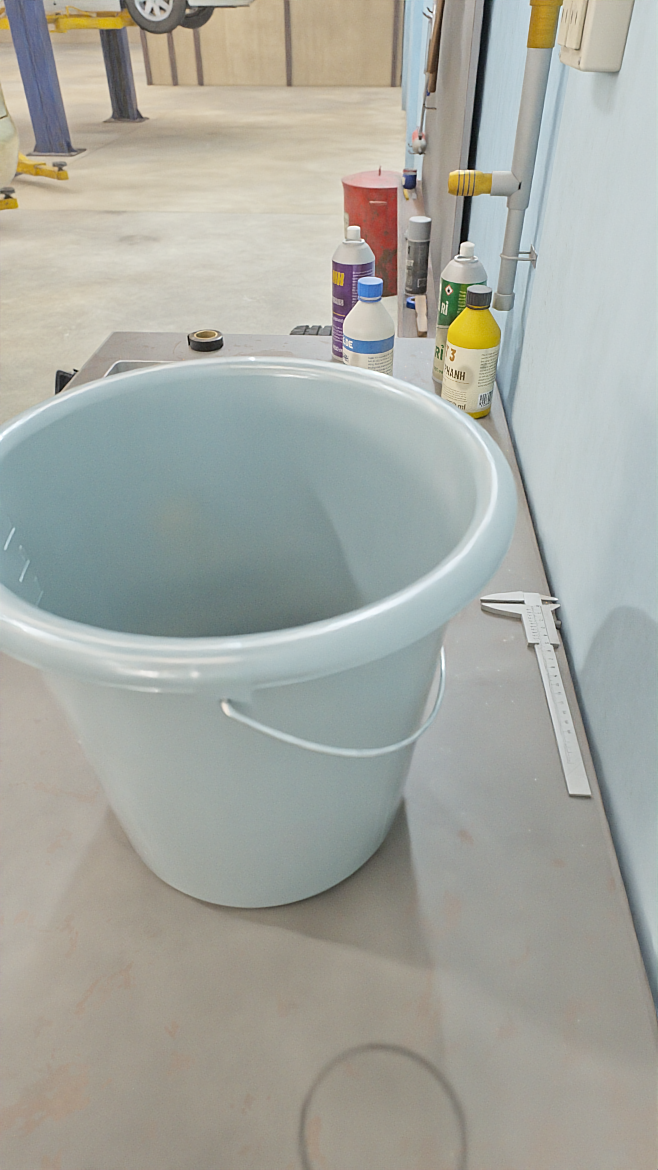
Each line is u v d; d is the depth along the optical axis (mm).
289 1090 385
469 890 471
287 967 434
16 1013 414
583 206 679
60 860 488
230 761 330
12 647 273
